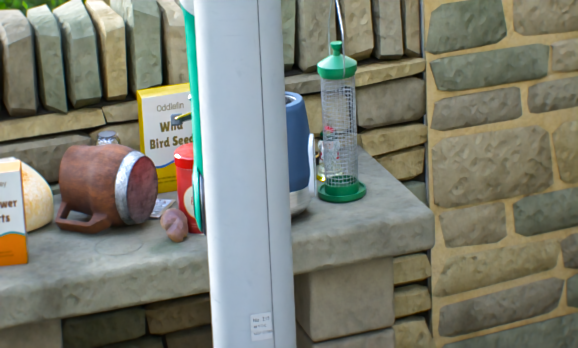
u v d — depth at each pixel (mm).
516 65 3579
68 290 2859
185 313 3460
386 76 3484
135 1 3325
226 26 2071
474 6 3525
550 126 3643
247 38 2074
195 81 2356
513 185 3635
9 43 3223
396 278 3595
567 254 3718
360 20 3454
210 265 2181
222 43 2078
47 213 3098
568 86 3632
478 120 3579
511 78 3580
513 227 3665
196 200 2415
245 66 2081
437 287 3635
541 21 3578
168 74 3371
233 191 2119
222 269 2154
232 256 2141
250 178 2113
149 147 3223
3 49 3247
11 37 3236
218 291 2169
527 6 3560
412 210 3058
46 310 2854
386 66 3484
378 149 3518
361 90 3490
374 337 3138
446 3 3507
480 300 3671
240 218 2125
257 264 2139
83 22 3306
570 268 3733
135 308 3428
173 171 3246
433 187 3583
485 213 3633
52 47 3272
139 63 3324
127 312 3420
